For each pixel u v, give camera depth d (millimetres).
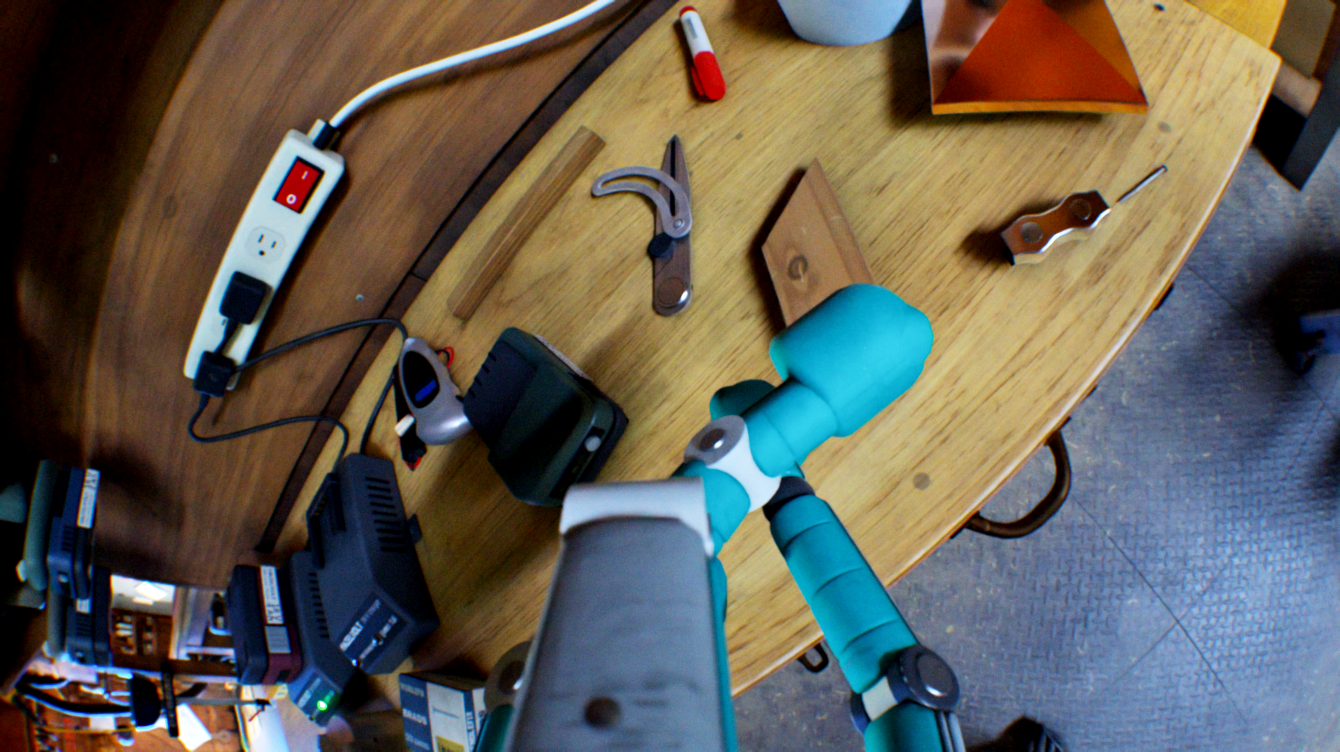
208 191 279
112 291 258
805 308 235
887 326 81
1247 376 630
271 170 285
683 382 278
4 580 170
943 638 864
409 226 419
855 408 83
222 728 2781
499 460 278
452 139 387
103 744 1555
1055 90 179
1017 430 183
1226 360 668
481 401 302
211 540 487
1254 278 644
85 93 154
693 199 314
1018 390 187
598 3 333
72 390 262
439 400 359
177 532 441
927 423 205
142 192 237
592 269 345
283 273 344
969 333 205
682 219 302
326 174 315
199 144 252
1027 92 188
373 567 320
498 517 326
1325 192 507
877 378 82
